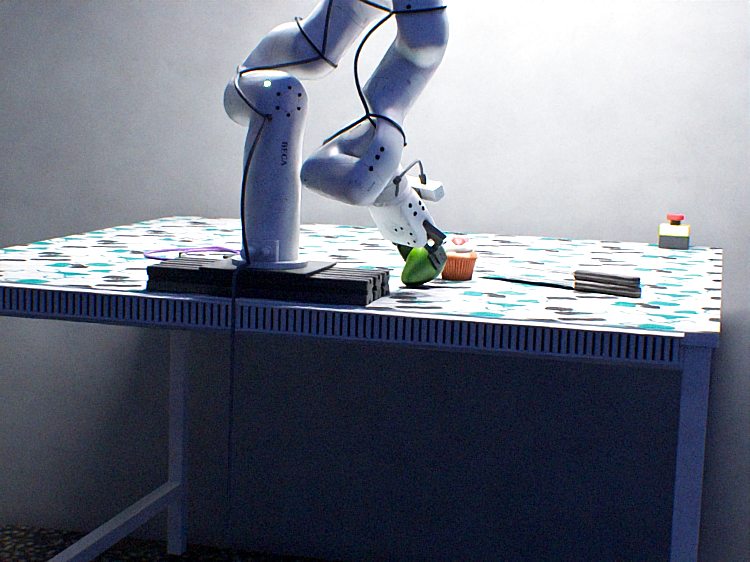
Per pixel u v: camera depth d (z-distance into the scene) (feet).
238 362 12.170
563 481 11.638
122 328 12.382
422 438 11.872
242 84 7.326
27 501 12.809
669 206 11.164
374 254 9.411
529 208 11.423
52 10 12.164
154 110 12.062
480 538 11.863
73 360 12.529
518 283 8.174
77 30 12.133
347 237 10.478
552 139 11.311
